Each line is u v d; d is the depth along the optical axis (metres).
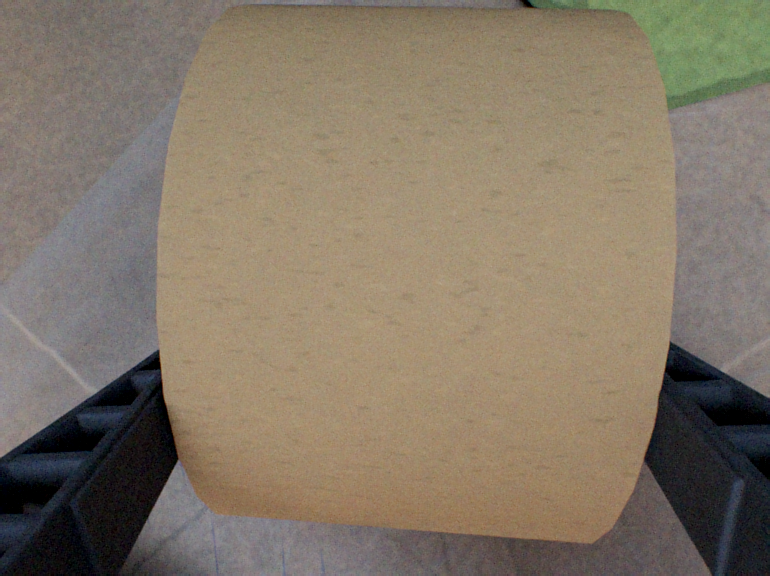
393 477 0.096
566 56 0.093
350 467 0.095
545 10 0.111
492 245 0.083
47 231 0.213
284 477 0.099
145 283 0.210
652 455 0.087
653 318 0.082
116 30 0.215
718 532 0.069
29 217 0.214
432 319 0.084
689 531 0.076
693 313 0.197
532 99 0.088
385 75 0.092
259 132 0.088
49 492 0.077
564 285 0.082
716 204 0.198
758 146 0.198
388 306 0.084
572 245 0.082
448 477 0.094
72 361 0.210
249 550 0.203
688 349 0.196
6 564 0.058
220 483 0.102
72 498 0.069
